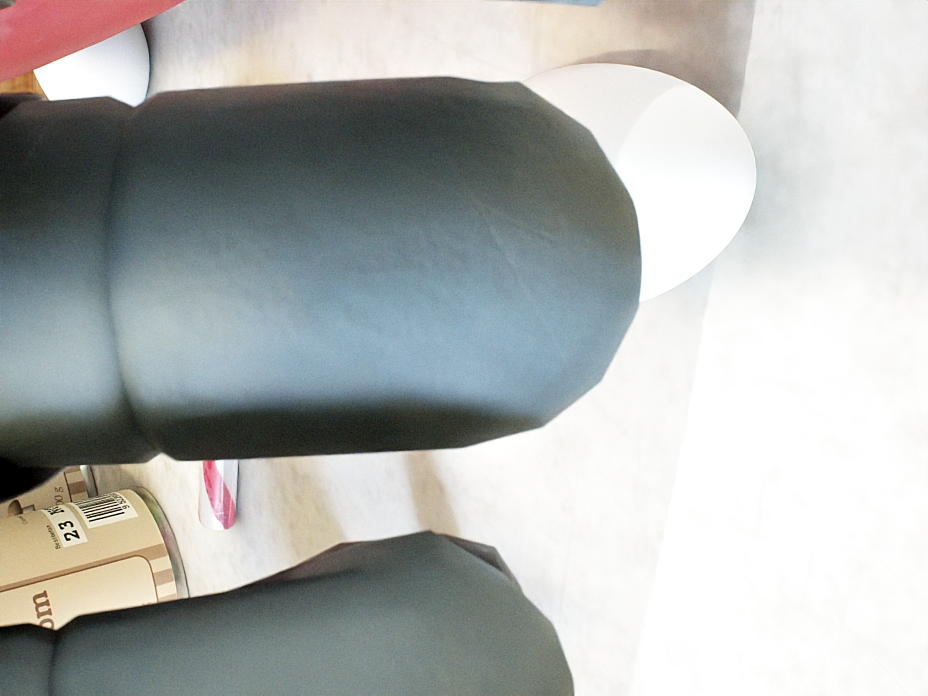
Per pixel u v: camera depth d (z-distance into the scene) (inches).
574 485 9.09
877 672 6.83
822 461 7.00
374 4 10.36
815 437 7.02
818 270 6.81
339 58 10.99
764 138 6.99
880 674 6.81
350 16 10.72
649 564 8.50
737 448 7.59
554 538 9.41
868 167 6.39
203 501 14.44
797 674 7.40
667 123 6.25
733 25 7.03
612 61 7.98
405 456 11.13
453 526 10.62
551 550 9.47
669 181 6.21
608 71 6.63
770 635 7.57
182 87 14.25
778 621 7.49
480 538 10.29
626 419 8.47
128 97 14.41
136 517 17.11
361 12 10.56
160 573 16.80
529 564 9.75
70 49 8.12
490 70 9.13
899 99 6.13
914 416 6.38
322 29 11.16
